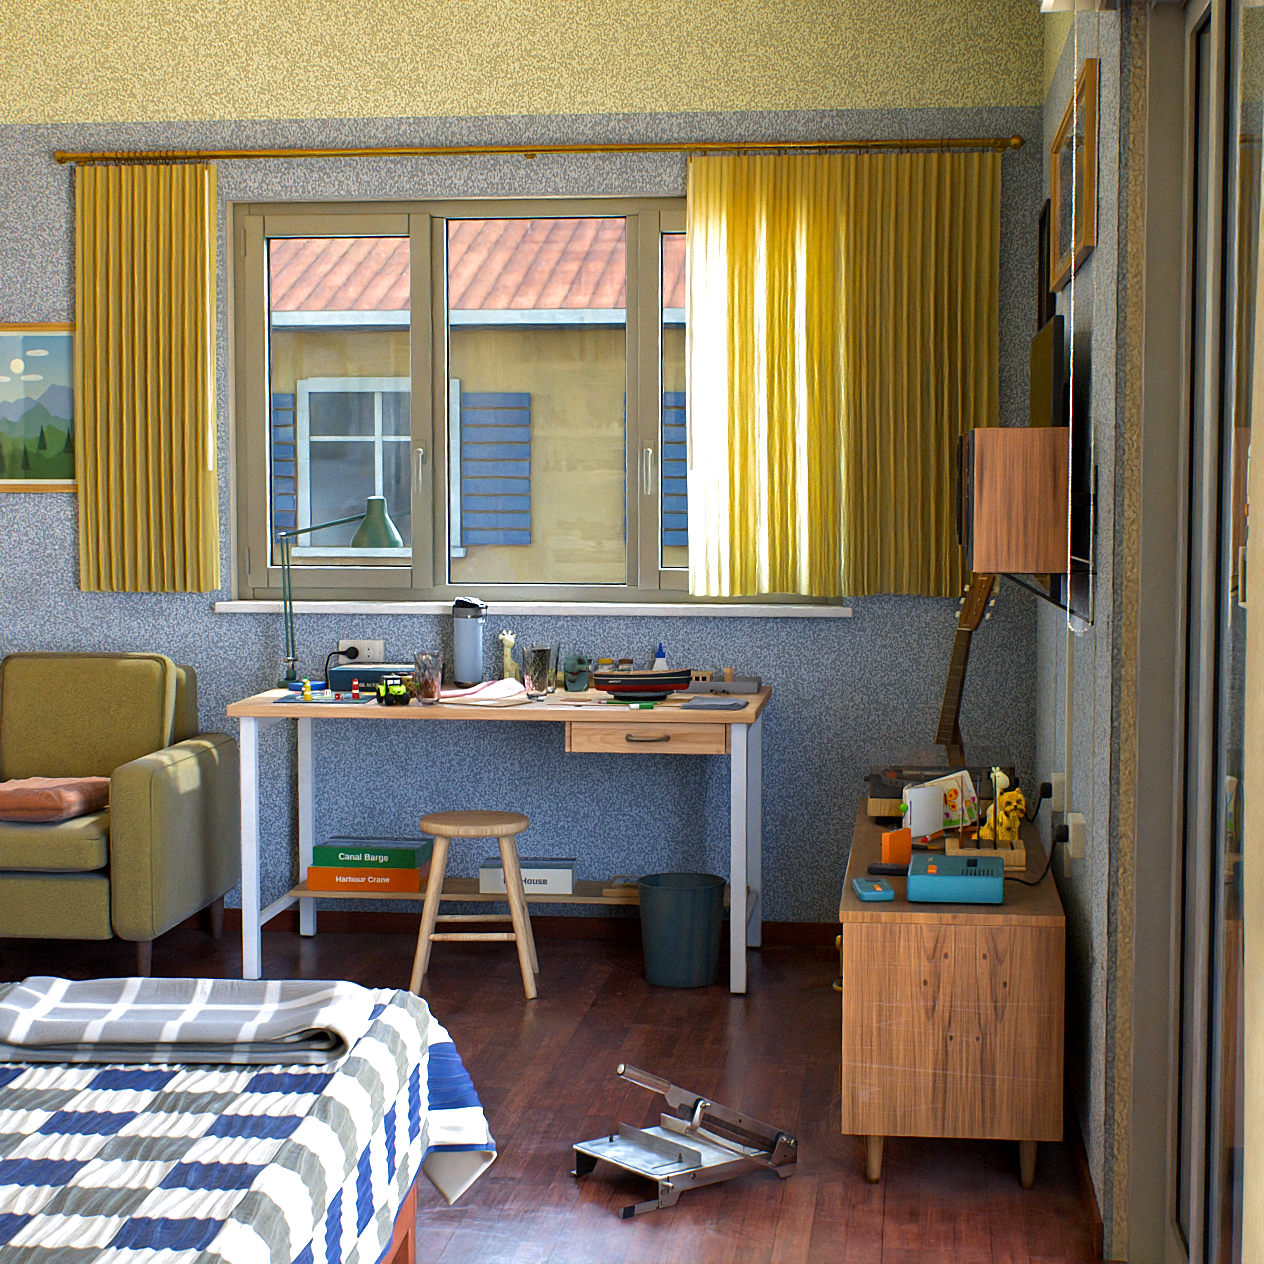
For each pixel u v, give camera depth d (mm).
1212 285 3143
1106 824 4162
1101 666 4319
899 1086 4500
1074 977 4969
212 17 6875
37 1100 3087
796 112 6694
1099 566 4383
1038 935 4447
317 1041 3304
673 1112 5104
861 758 6807
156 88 6911
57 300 6994
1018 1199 4506
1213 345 3148
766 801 6849
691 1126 4453
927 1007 4483
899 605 6762
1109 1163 4152
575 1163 4736
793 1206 4464
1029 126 6620
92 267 6930
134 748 6739
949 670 6548
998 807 5345
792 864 6854
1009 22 6605
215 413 6906
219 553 6939
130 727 6748
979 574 6595
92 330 6945
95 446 6973
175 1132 2945
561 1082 5349
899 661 6773
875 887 4603
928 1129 4500
